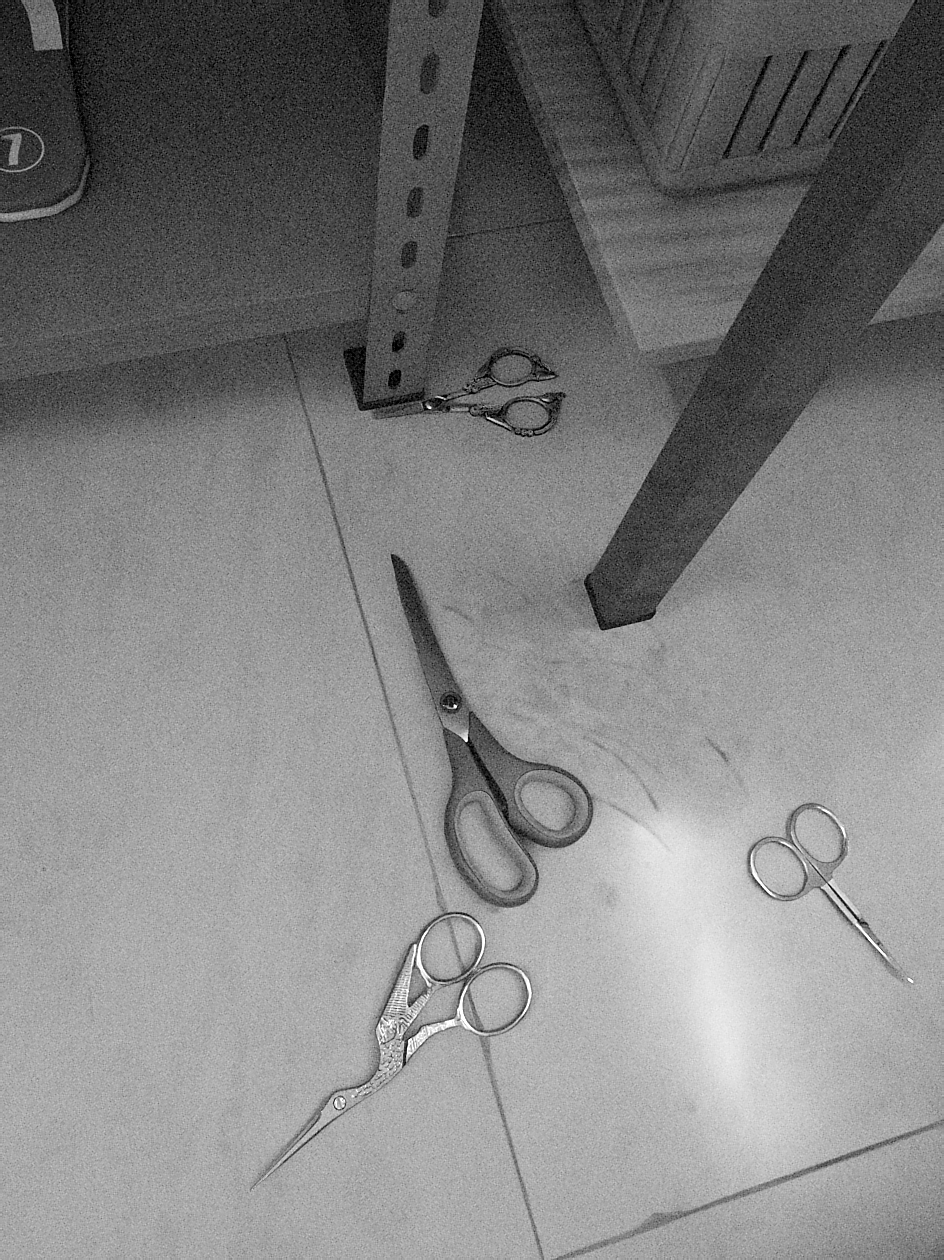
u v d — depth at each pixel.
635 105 0.573
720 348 0.452
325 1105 0.554
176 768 0.612
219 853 0.599
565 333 0.742
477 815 0.621
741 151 0.562
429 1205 0.549
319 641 0.647
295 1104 0.559
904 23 0.310
